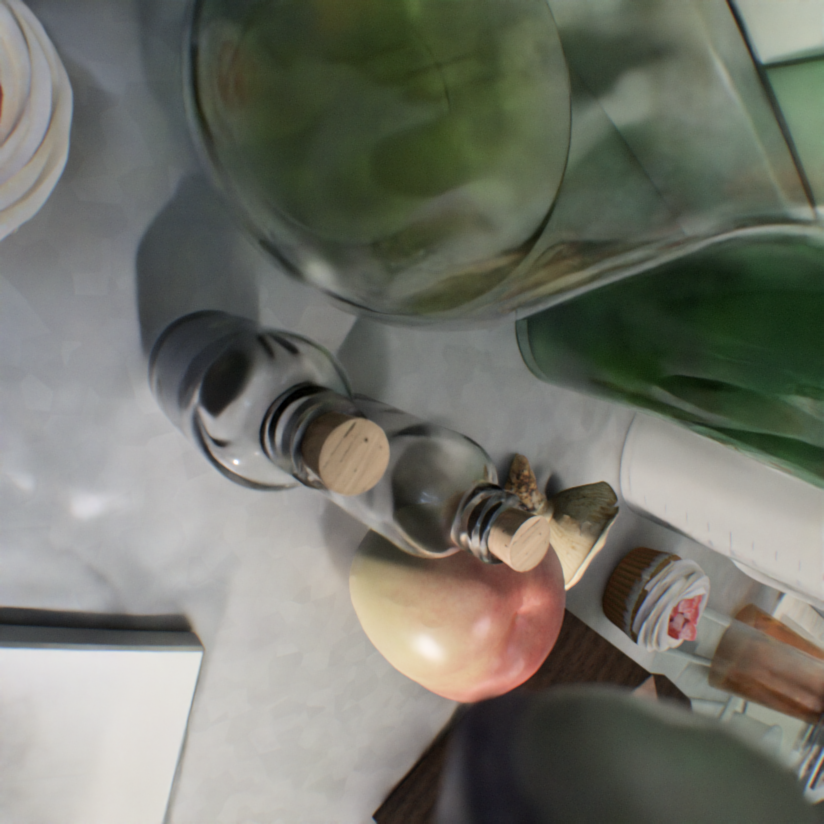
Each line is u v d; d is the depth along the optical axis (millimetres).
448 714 304
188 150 173
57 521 173
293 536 225
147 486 188
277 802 249
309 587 234
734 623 526
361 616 211
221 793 230
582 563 255
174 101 167
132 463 184
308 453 111
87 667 173
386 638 200
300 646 238
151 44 159
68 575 178
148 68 160
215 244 184
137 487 186
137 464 185
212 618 212
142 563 192
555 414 298
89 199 160
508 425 279
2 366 156
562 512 273
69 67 148
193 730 216
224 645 217
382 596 200
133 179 166
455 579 192
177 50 163
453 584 192
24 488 165
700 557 445
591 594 358
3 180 111
